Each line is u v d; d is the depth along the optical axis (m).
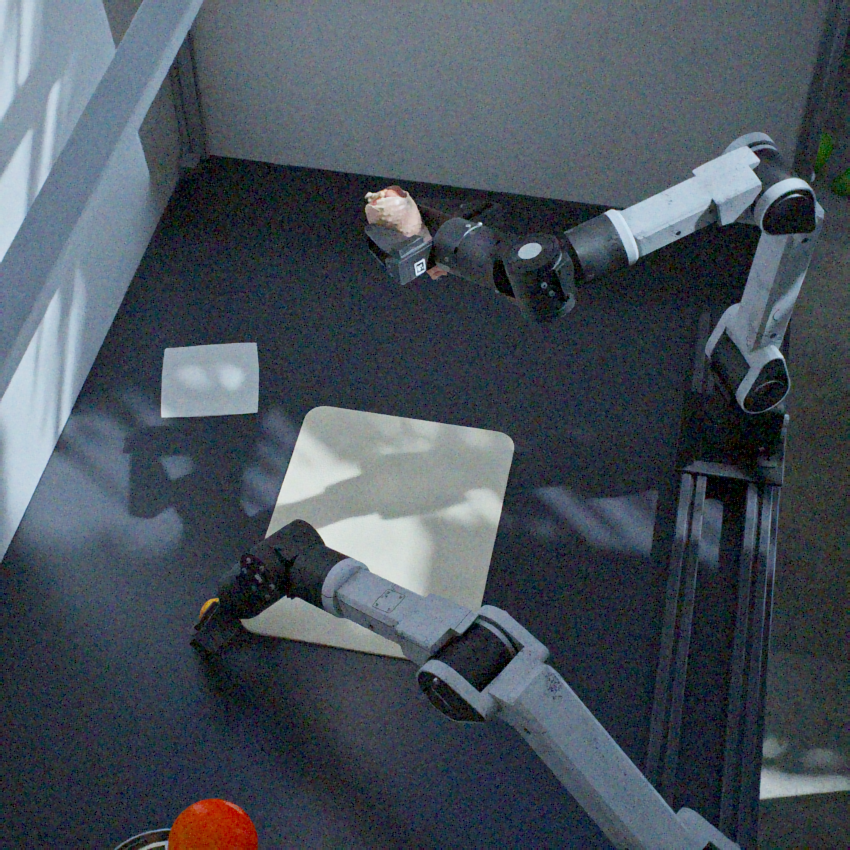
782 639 2.557
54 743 1.644
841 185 3.235
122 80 1.062
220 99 2.189
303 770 1.622
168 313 2.061
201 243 2.149
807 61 1.950
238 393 1.964
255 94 2.169
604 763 1.342
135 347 2.021
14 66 1.638
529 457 1.896
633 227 1.516
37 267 0.942
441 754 1.633
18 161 1.683
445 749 1.637
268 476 1.879
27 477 1.839
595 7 1.952
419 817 1.586
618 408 1.946
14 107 1.653
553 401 1.955
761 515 1.799
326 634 1.726
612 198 2.183
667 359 2.001
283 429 1.927
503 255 1.520
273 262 2.123
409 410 1.947
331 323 2.047
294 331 2.038
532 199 2.204
